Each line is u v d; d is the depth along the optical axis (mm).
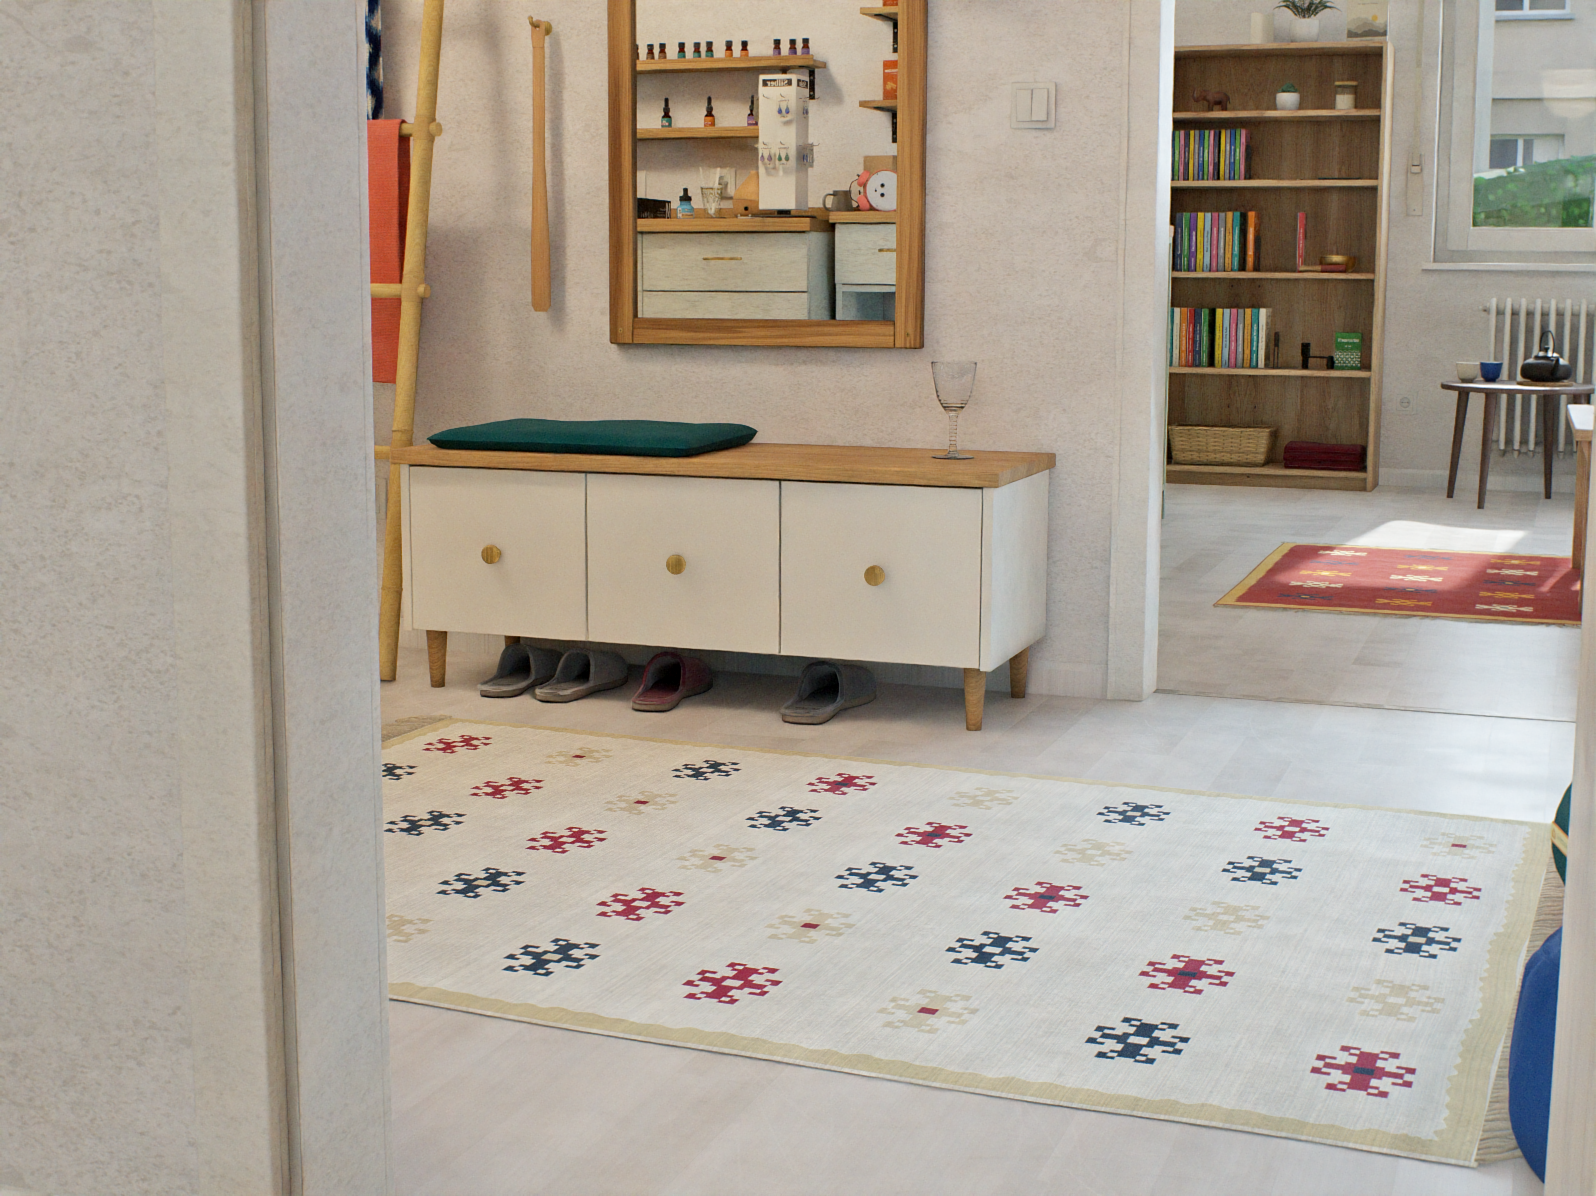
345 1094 1594
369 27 4122
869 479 3516
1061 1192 1780
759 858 2779
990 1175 1814
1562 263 7533
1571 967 741
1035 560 3754
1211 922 2508
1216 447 7667
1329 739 3513
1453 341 7573
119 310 1487
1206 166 7578
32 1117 1617
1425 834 2904
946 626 3520
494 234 4150
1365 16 7330
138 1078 1575
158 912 1547
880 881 2674
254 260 1448
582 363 4123
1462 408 7205
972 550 3487
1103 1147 1872
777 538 3602
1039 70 3740
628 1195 1771
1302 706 3779
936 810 3025
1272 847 2837
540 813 3001
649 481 3669
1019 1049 2098
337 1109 1585
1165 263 3792
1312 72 7589
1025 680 3842
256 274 1451
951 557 3501
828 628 3593
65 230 1494
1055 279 3781
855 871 2717
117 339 1491
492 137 4123
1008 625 3600
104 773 1547
